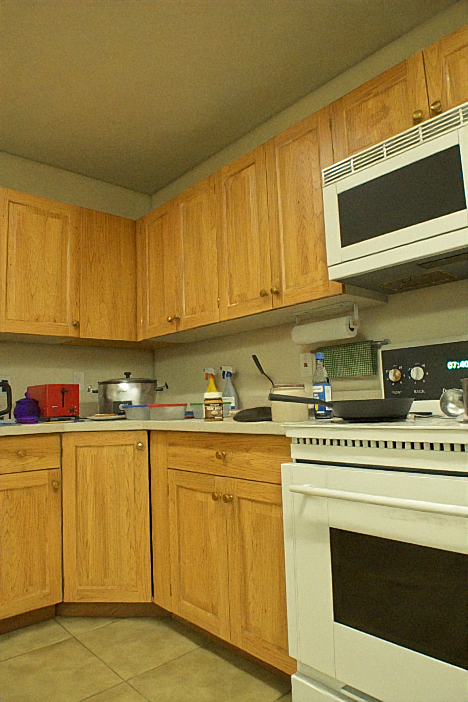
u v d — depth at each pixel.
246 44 1.943
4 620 1.990
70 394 2.318
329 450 1.296
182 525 1.924
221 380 2.694
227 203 2.229
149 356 3.224
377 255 1.502
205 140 2.676
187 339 2.799
